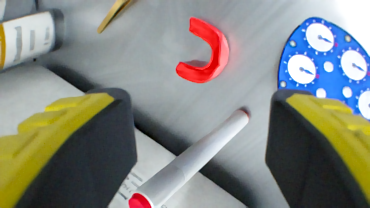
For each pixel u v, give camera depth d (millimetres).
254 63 207
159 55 259
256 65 207
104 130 51
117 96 60
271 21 176
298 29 150
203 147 174
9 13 301
